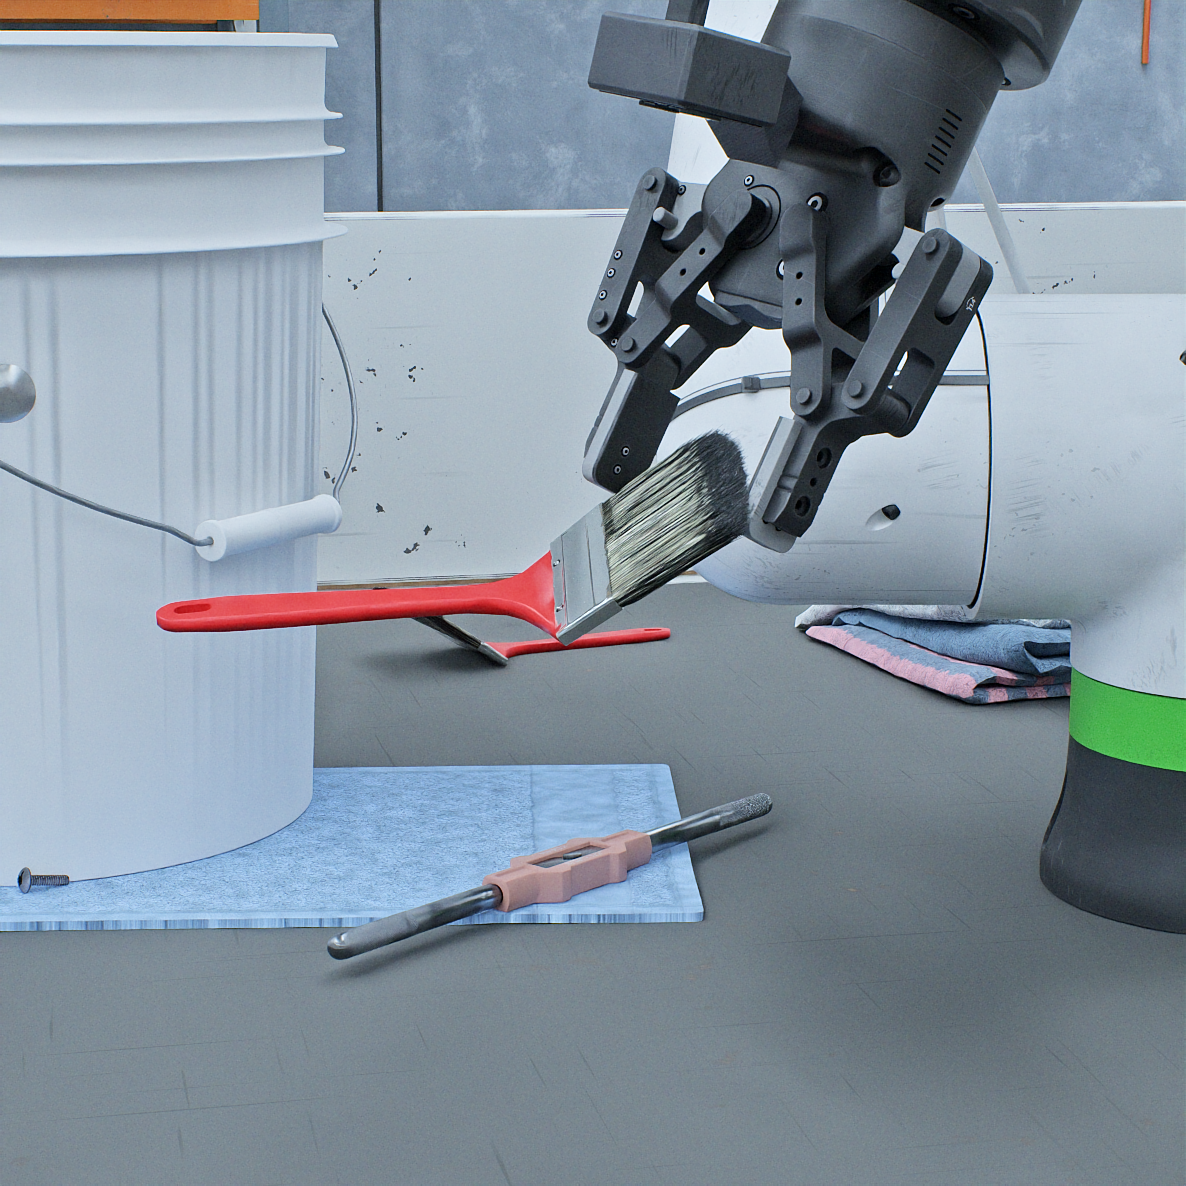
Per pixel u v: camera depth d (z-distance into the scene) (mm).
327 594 851
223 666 1176
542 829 1234
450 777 1321
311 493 1232
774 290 835
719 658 1604
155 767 1161
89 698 1139
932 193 829
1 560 1116
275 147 1156
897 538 1083
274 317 1171
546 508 1824
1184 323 1088
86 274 1099
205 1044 978
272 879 1160
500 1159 876
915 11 815
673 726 1441
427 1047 974
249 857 1191
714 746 1399
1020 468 1066
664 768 1338
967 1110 916
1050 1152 881
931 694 1513
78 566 1125
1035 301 1106
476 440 1805
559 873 1121
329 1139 892
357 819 1250
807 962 1065
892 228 815
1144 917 1106
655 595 1792
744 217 842
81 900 1131
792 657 1607
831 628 1637
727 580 1110
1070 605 1105
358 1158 877
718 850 1216
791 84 812
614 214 1796
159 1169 869
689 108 778
